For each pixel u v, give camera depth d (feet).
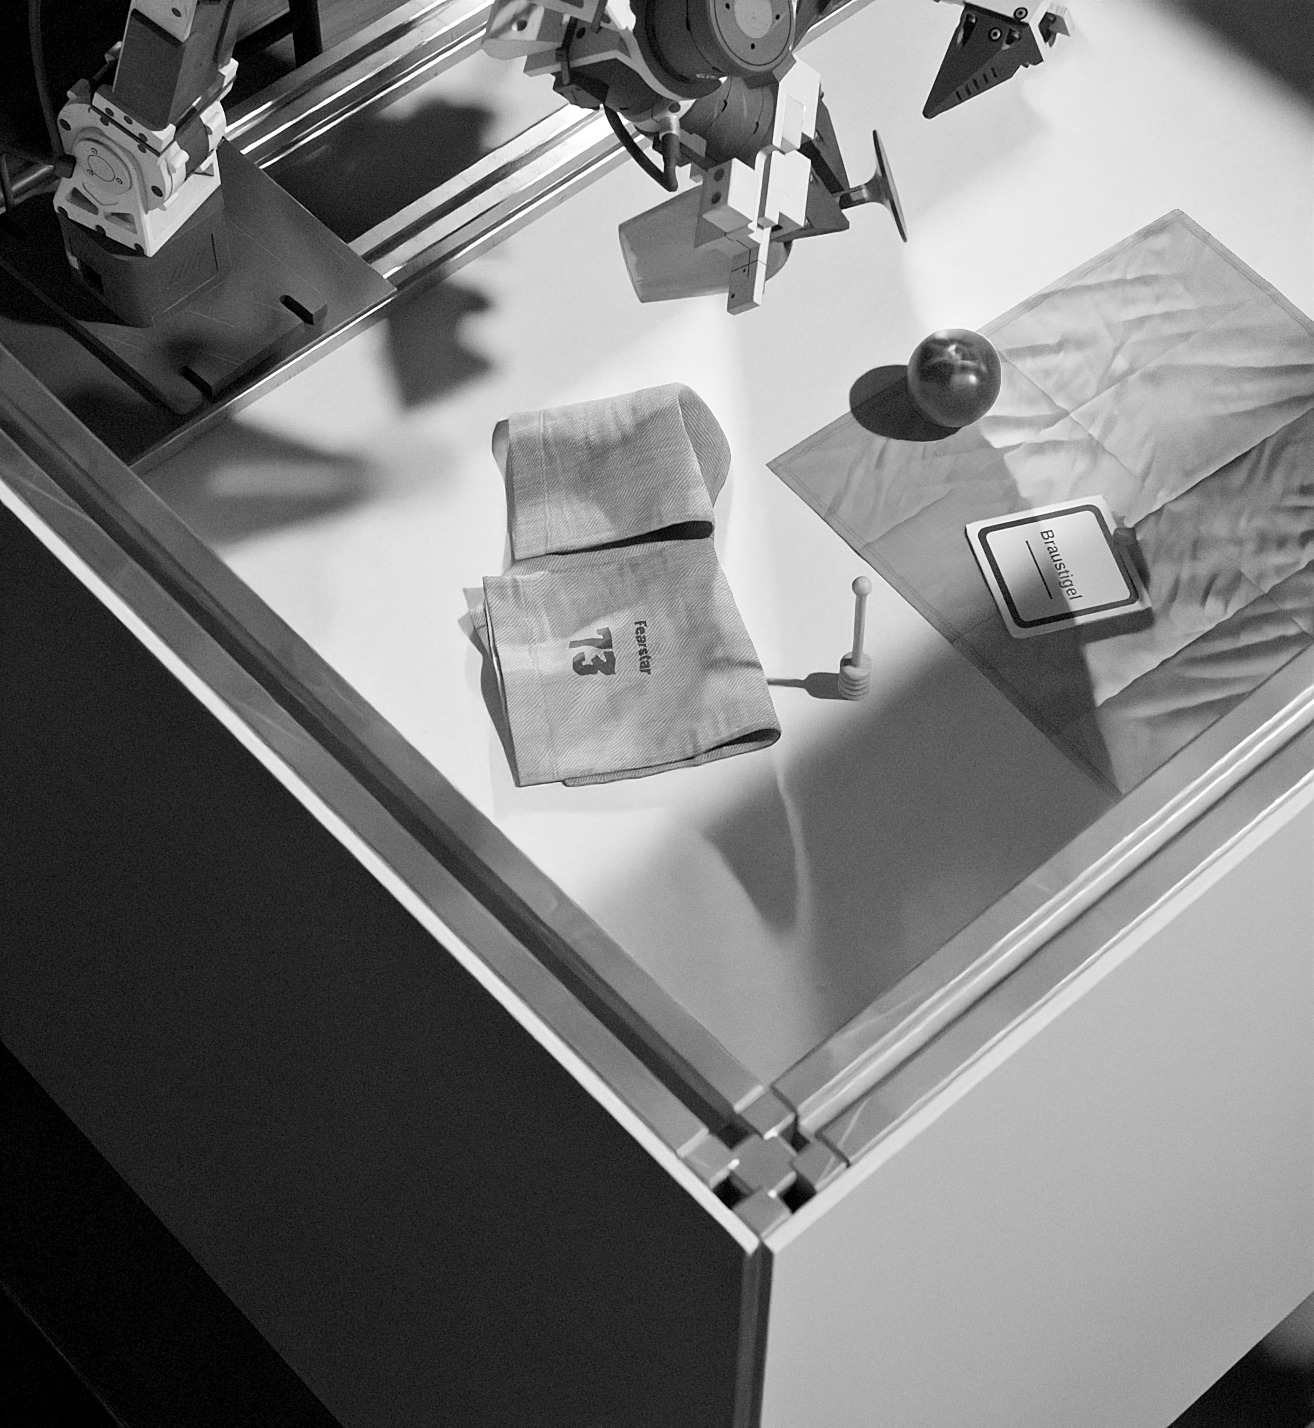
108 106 6.274
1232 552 6.691
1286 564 6.672
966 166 7.324
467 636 6.556
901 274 7.133
